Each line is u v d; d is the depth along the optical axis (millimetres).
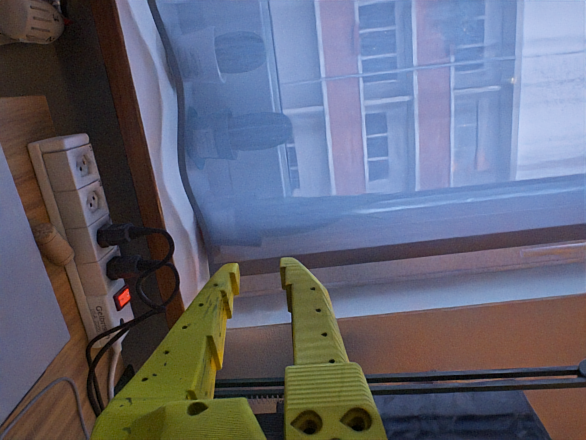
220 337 134
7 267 341
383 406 537
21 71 585
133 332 724
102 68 583
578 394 762
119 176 634
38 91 594
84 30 567
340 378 94
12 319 341
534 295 706
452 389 494
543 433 477
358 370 96
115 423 95
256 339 727
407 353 734
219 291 139
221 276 146
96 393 484
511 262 807
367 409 85
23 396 343
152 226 511
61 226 436
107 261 469
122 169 630
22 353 348
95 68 583
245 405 90
